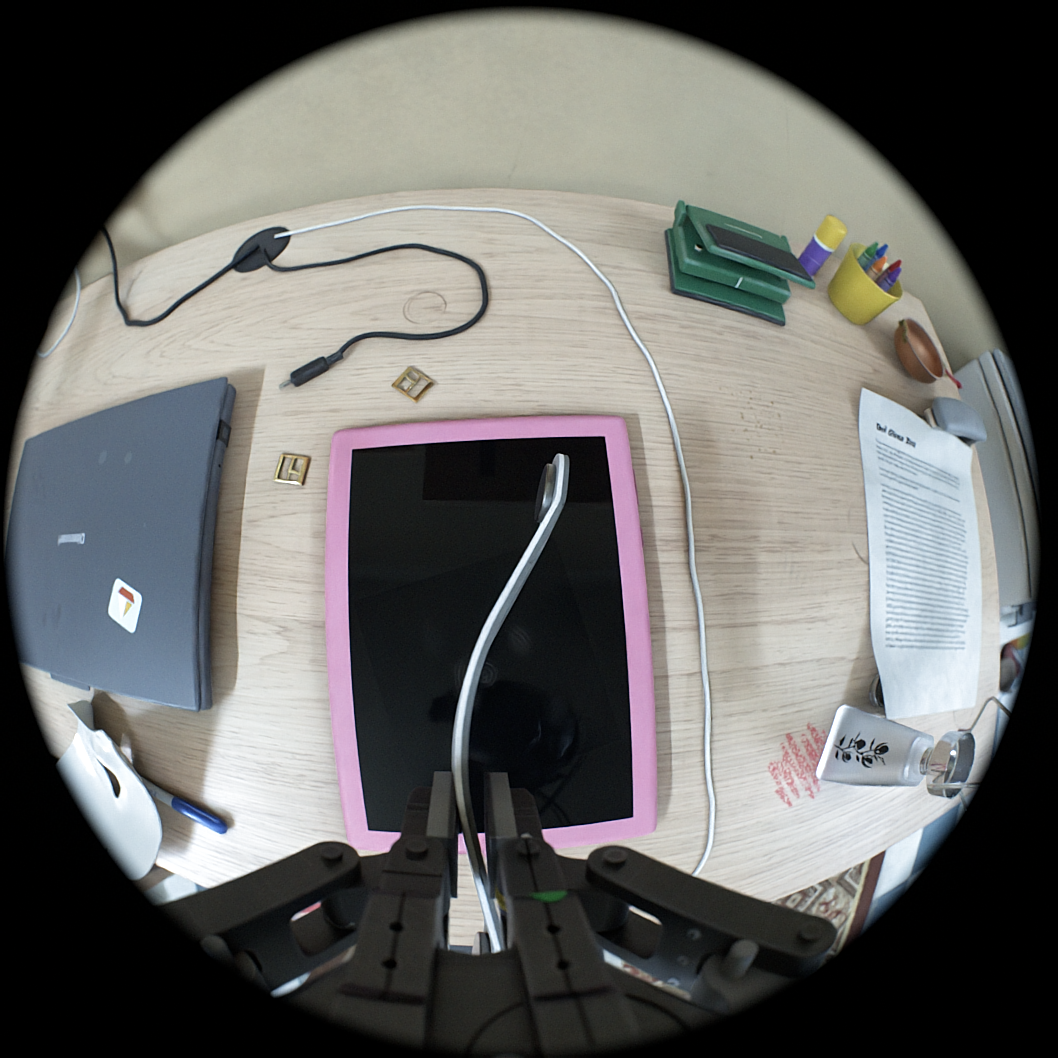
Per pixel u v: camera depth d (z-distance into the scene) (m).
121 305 0.314
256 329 0.312
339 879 0.069
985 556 0.306
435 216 0.345
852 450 0.315
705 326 0.330
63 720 0.226
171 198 0.287
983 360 0.347
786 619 0.281
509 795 0.112
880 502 0.306
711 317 0.333
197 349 0.307
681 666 0.272
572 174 0.357
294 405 0.298
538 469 0.276
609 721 0.247
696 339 0.326
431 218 0.344
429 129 0.296
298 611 0.267
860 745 0.227
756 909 0.057
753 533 0.293
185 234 0.349
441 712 0.243
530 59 0.222
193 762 0.237
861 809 0.249
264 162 0.291
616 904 0.075
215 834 0.226
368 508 0.266
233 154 0.267
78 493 0.248
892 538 0.299
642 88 0.243
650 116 0.274
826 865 0.238
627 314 0.327
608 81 0.241
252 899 0.054
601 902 0.075
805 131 0.239
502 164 0.346
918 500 0.310
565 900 0.063
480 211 0.348
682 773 0.257
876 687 0.264
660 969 0.060
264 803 0.236
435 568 0.261
